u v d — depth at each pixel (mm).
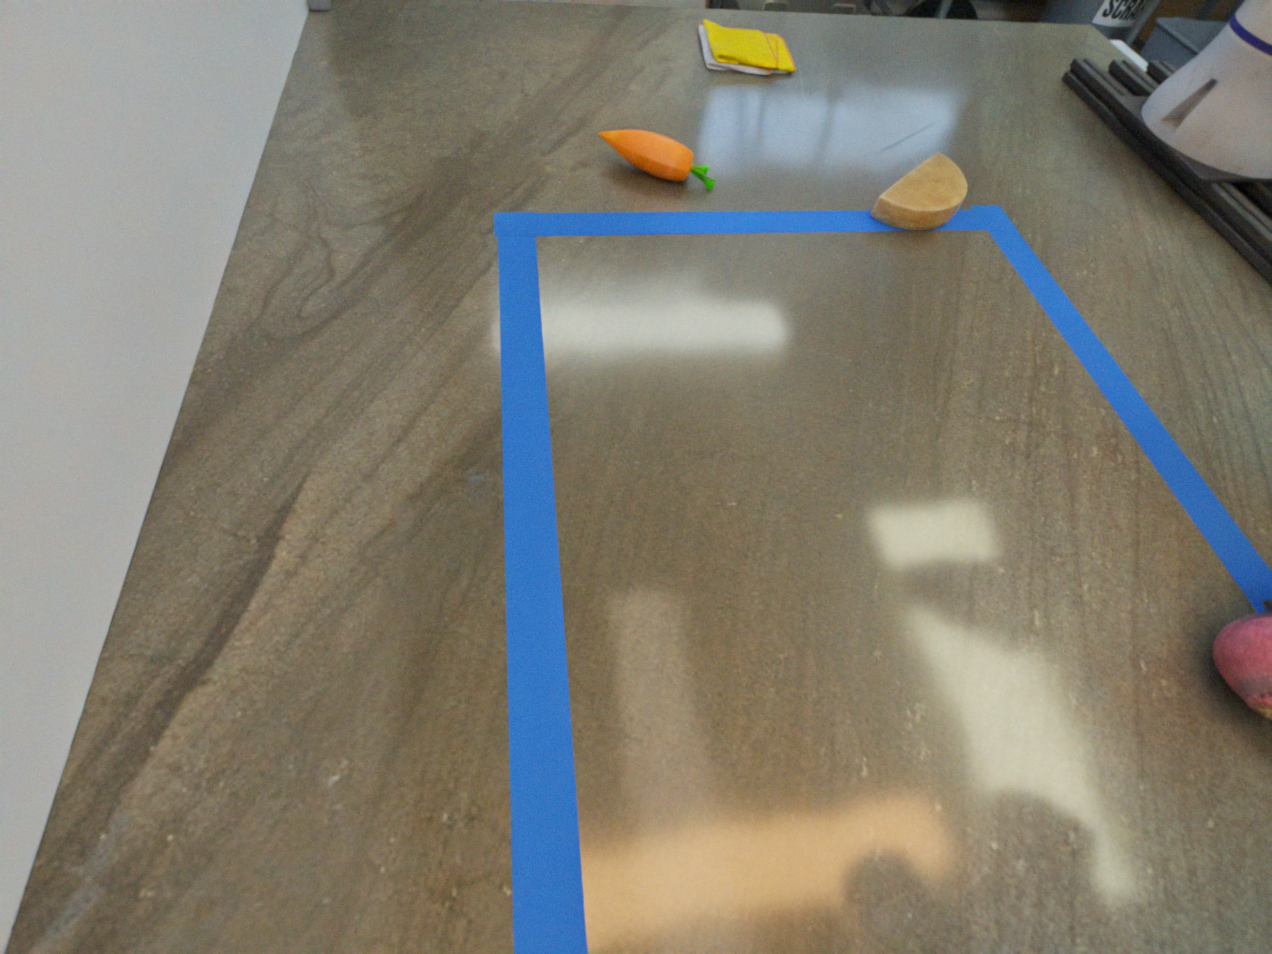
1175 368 605
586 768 363
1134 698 417
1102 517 498
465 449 476
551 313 566
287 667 378
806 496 482
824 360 566
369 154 674
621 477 476
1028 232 710
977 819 367
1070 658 429
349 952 307
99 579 375
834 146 774
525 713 376
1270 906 357
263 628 389
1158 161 810
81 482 367
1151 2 2110
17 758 310
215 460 451
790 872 344
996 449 527
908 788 373
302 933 310
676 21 930
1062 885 352
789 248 652
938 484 500
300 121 696
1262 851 372
